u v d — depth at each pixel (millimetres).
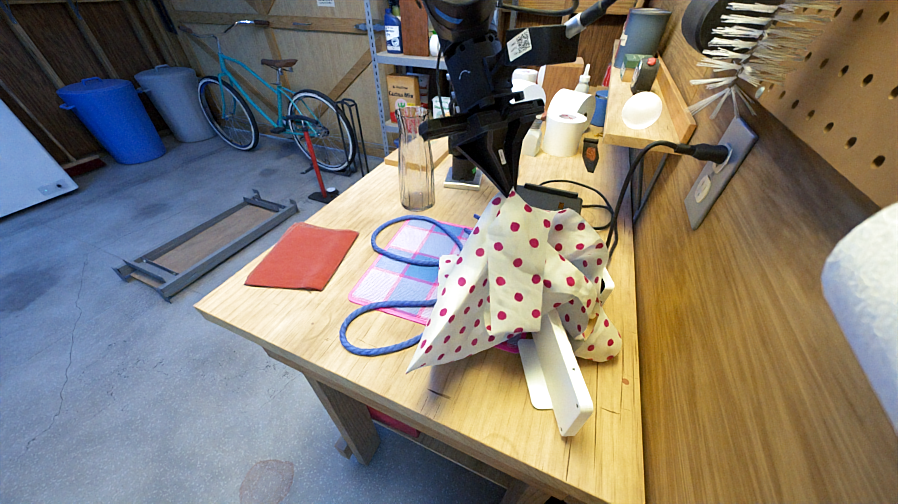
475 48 283
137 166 2816
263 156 2985
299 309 480
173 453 1105
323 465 1079
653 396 357
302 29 2449
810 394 175
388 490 1026
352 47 2399
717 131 387
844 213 185
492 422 357
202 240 1964
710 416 252
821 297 185
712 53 212
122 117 2630
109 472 1062
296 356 425
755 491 192
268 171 2749
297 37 2533
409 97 2024
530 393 376
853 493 142
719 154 333
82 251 1929
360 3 2180
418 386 389
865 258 70
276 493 1019
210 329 1499
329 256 556
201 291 1683
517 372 403
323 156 2989
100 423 1179
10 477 1050
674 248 416
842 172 166
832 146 177
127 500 1005
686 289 351
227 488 1029
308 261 554
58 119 2711
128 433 1153
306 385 1293
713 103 423
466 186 751
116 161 2893
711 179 355
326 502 1002
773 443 189
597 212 685
